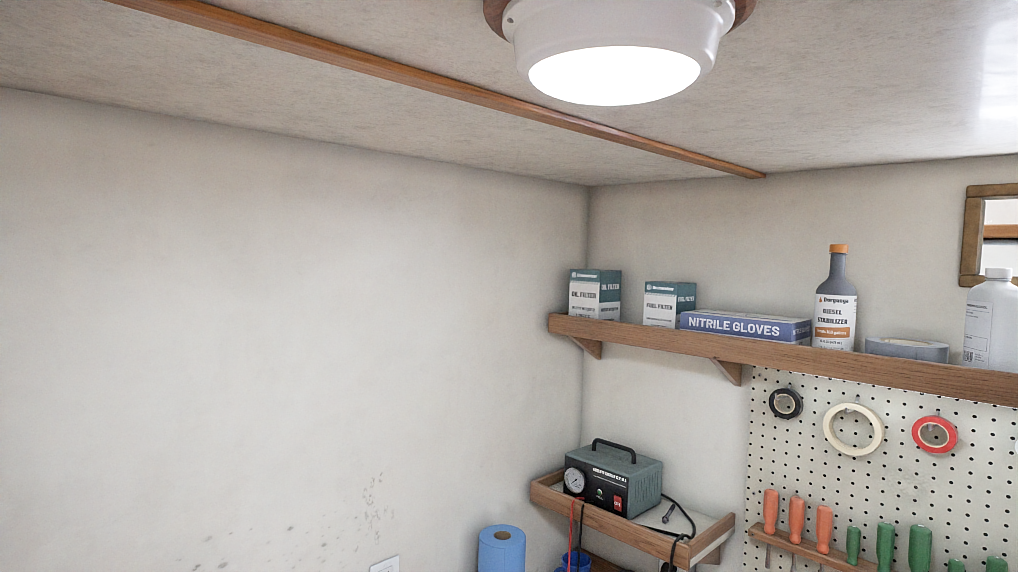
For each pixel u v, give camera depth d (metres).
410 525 1.236
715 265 1.362
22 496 0.771
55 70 0.651
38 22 0.508
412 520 1.239
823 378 1.181
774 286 1.268
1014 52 0.513
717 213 1.356
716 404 1.368
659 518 1.366
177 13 0.450
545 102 0.718
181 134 0.876
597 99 0.443
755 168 1.205
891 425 1.101
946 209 1.054
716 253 1.360
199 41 0.539
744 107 0.717
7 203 0.742
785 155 1.044
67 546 0.810
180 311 0.890
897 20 0.449
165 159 0.863
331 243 1.063
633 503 1.337
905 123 0.781
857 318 1.157
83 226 0.798
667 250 1.450
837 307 1.089
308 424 1.053
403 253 1.179
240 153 0.939
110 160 0.815
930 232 1.071
